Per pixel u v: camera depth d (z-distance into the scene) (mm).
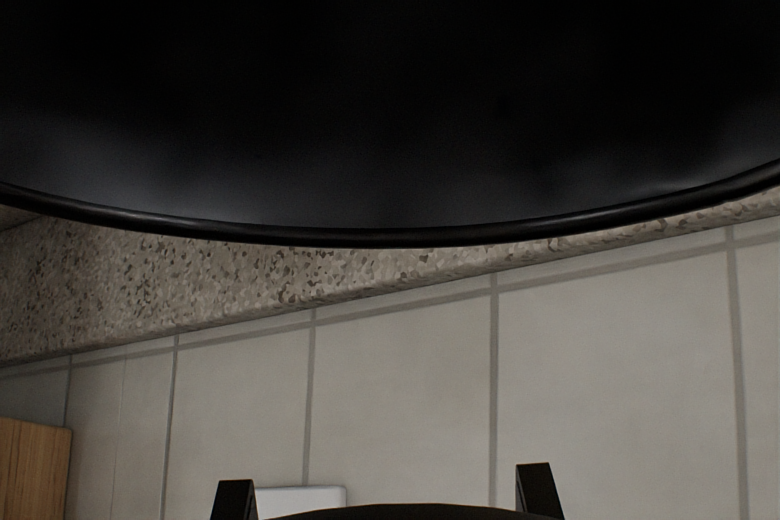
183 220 105
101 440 602
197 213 106
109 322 606
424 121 110
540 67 107
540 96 106
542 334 425
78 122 103
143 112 107
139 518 561
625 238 403
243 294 533
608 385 399
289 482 495
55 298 653
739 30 92
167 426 566
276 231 107
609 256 415
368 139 110
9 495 580
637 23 102
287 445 502
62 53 104
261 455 512
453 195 106
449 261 451
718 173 91
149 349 595
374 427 470
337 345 498
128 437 586
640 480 379
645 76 99
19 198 98
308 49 114
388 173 108
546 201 102
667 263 397
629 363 396
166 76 109
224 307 540
